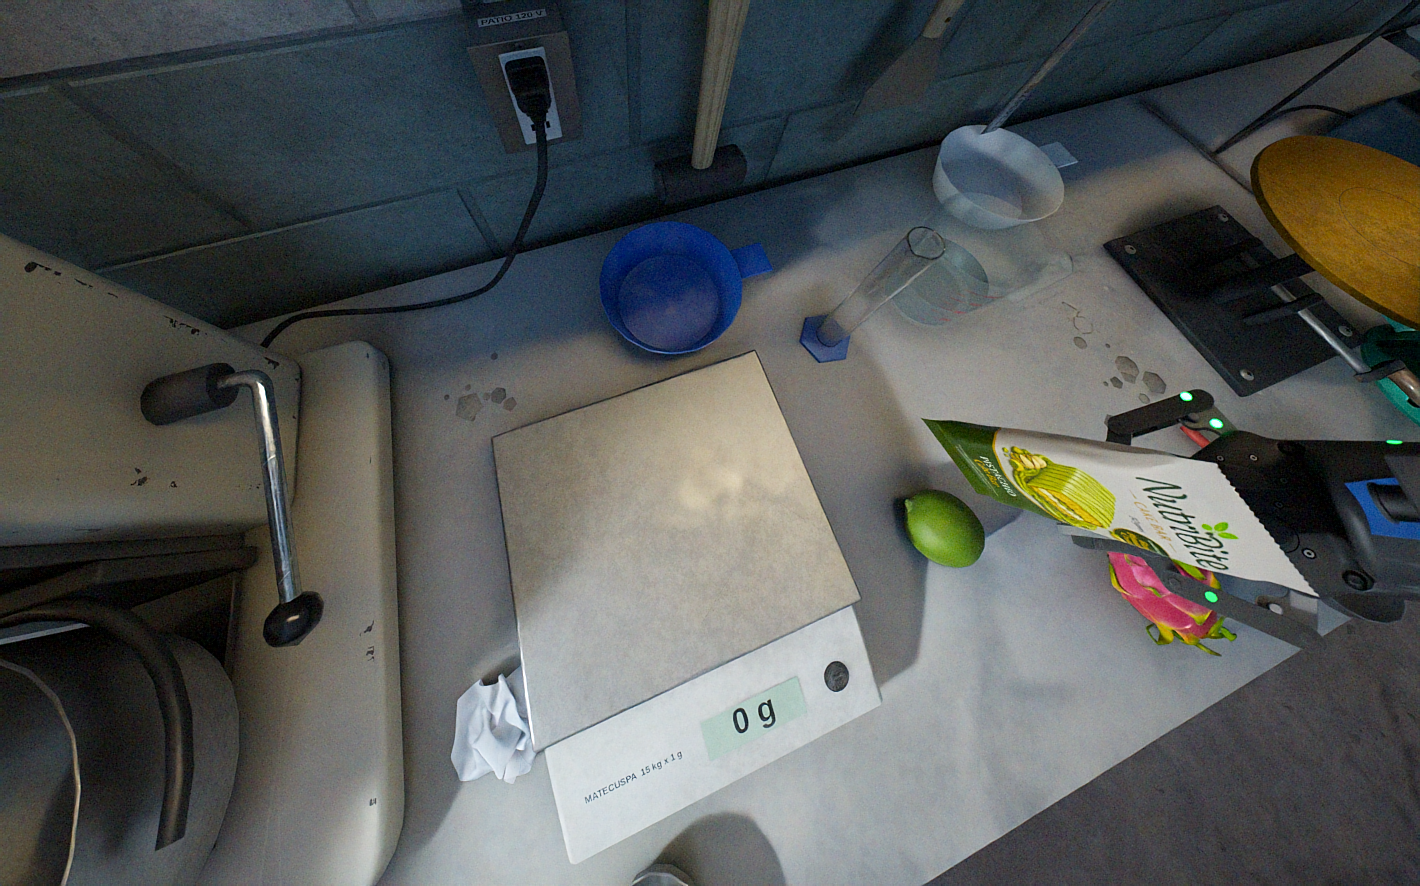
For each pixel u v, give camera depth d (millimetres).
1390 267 475
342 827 340
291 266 544
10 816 311
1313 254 479
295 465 446
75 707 242
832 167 765
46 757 326
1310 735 1054
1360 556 244
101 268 462
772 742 382
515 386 550
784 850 376
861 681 400
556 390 549
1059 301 634
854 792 393
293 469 440
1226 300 618
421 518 480
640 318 595
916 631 449
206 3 306
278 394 446
